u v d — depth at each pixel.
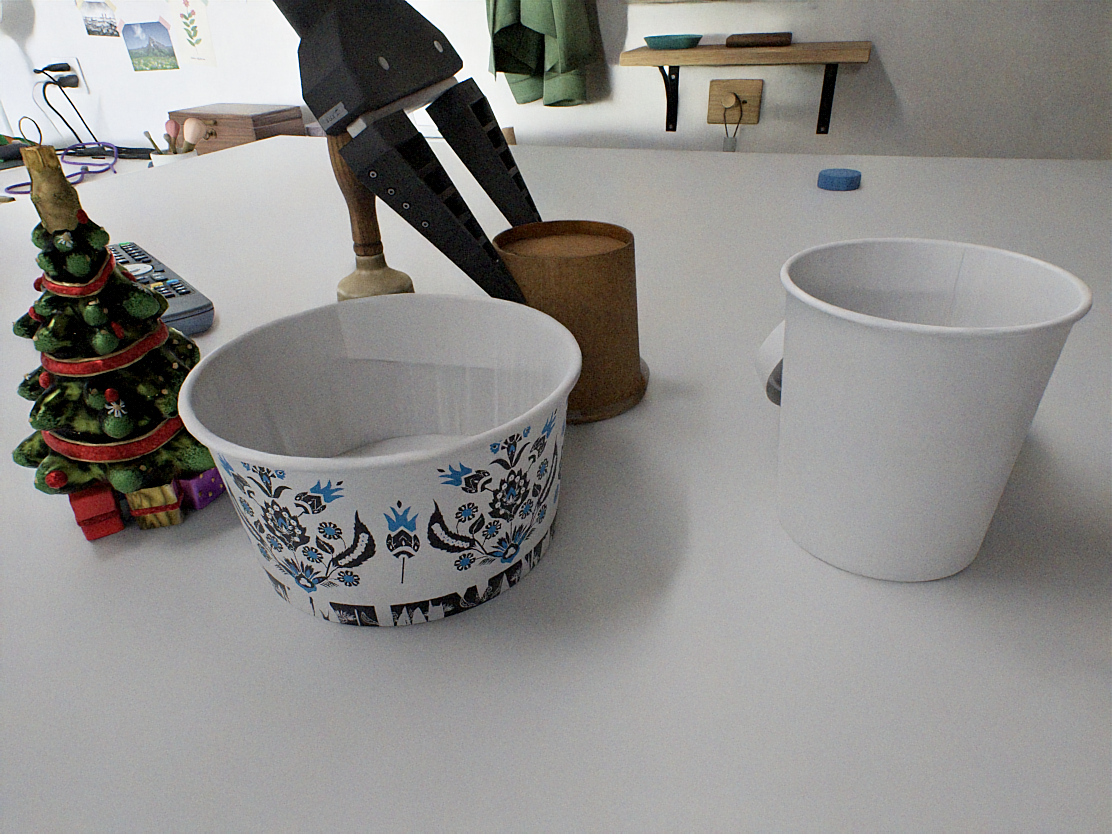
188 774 0.228
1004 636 0.265
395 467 0.231
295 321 0.338
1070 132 1.343
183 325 0.512
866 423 0.260
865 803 0.213
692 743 0.231
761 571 0.297
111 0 1.895
